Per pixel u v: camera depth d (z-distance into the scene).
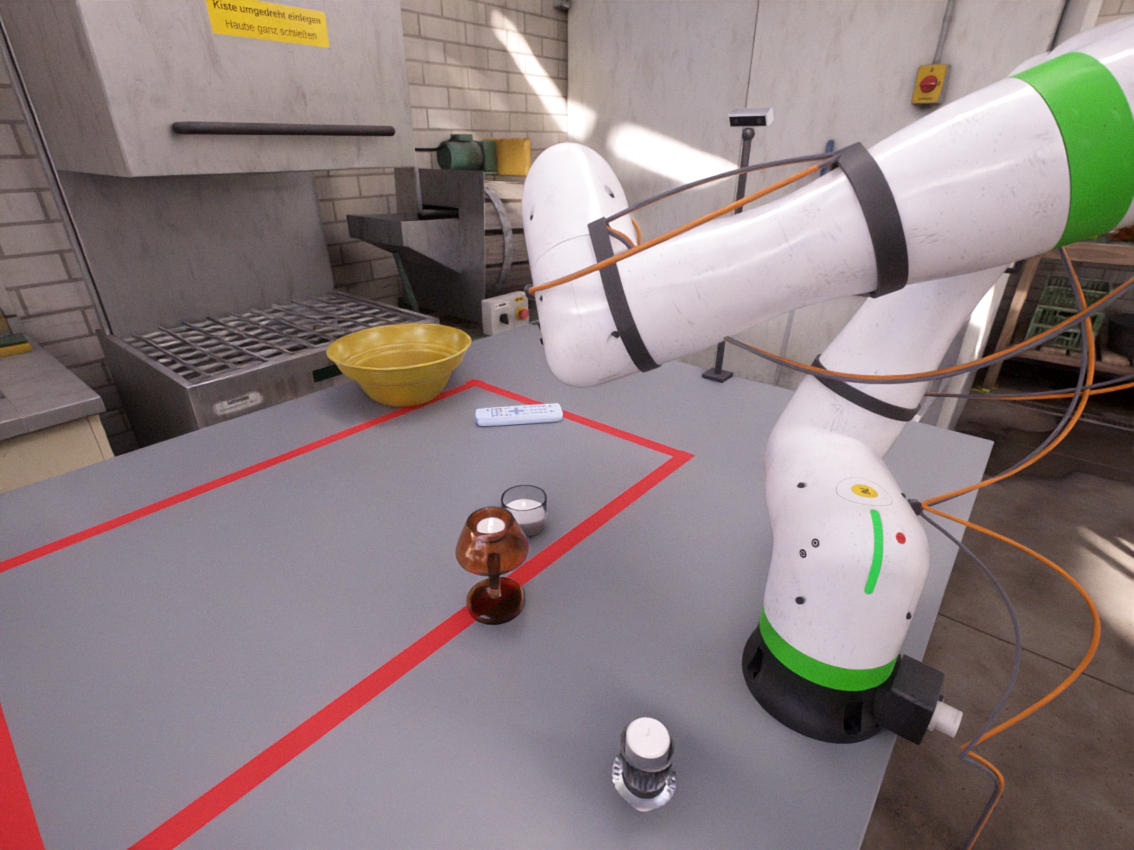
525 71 2.771
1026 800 1.312
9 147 1.508
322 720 0.599
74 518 0.921
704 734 0.585
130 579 0.792
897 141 0.398
